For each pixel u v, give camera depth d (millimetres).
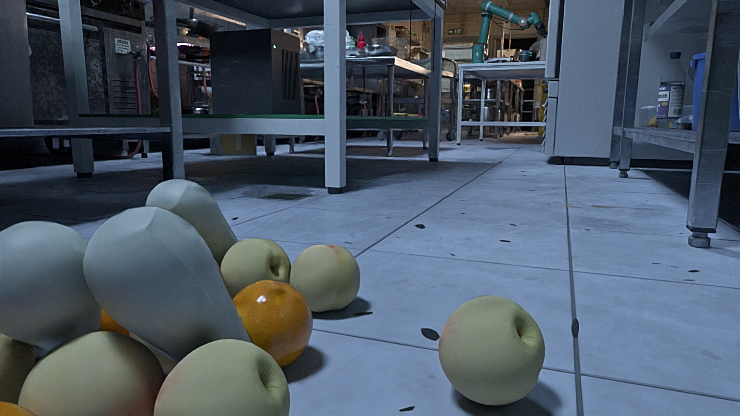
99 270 303
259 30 1810
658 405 400
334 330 537
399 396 410
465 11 11166
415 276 725
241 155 3090
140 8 2695
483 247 895
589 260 817
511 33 11107
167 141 1278
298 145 4346
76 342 315
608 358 479
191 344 336
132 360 319
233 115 1600
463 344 371
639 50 1936
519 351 363
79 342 314
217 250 608
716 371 455
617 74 2346
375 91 6512
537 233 1010
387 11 2707
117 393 301
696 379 441
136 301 306
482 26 4882
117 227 311
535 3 10352
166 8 1222
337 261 565
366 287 676
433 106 2701
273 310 424
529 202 1396
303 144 4506
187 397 284
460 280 709
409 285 685
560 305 615
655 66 2389
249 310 425
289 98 1950
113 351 314
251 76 1850
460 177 1997
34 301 305
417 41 9913
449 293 655
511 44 14081
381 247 889
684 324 561
